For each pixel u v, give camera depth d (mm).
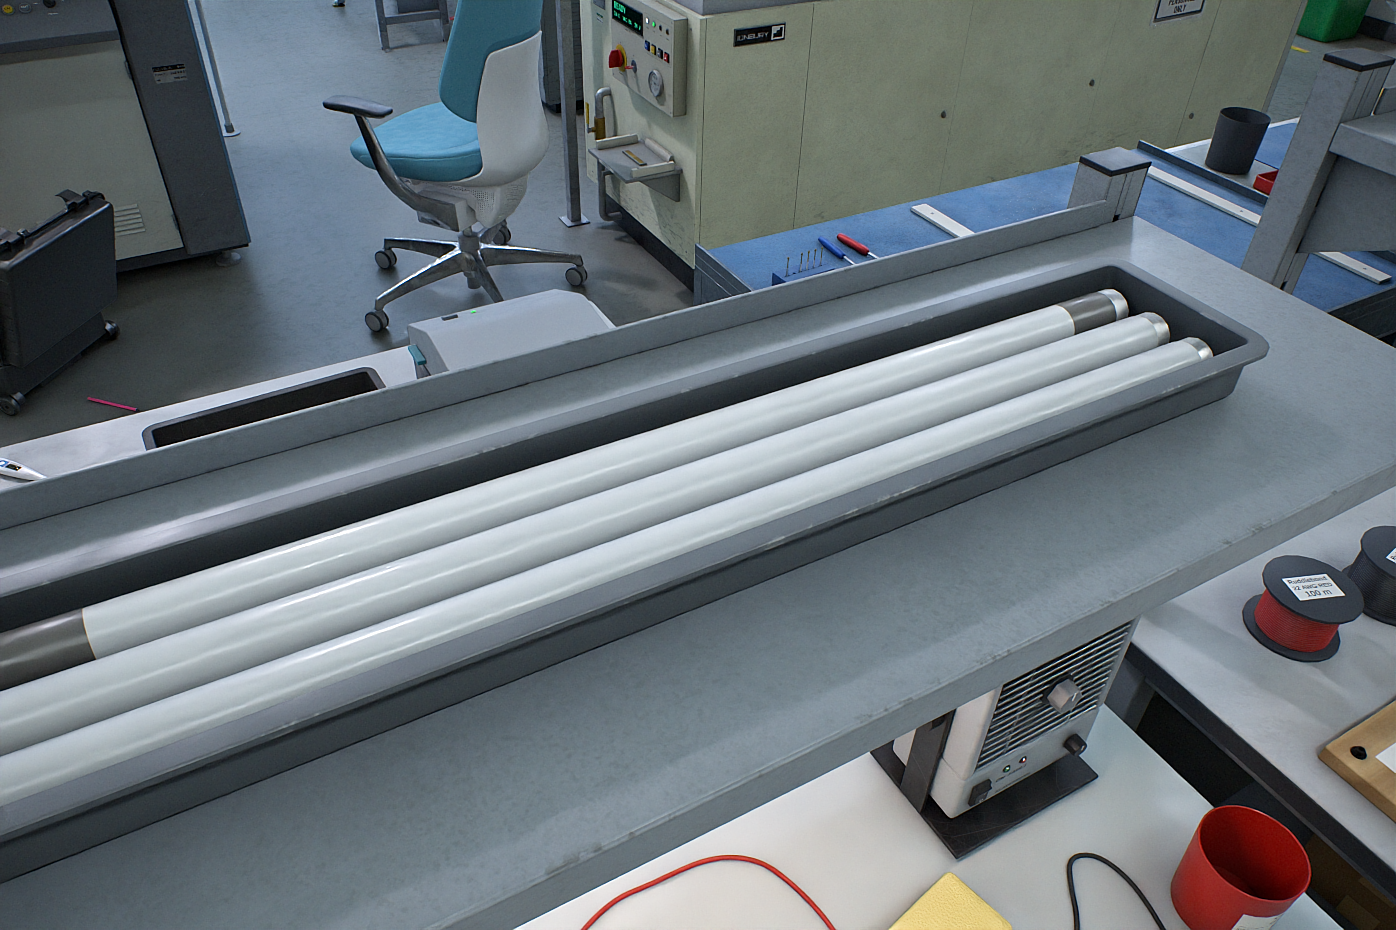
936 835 856
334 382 1283
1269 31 3969
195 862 334
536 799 356
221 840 340
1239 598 1083
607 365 571
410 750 370
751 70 2910
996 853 845
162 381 2902
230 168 3221
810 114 3100
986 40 3280
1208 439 531
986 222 1626
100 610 379
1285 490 500
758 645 414
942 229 1601
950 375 538
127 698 357
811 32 2939
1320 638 1009
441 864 336
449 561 406
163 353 3015
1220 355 531
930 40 3167
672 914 797
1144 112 3869
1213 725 970
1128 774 908
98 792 314
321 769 363
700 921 793
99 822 329
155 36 2918
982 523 475
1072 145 3768
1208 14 3738
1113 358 553
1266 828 792
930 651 413
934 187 3535
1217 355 530
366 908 323
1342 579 1024
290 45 5312
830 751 384
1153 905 812
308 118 4511
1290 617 1006
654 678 399
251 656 374
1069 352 541
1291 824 1546
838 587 440
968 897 785
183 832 342
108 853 335
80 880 328
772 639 416
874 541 464
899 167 3402
